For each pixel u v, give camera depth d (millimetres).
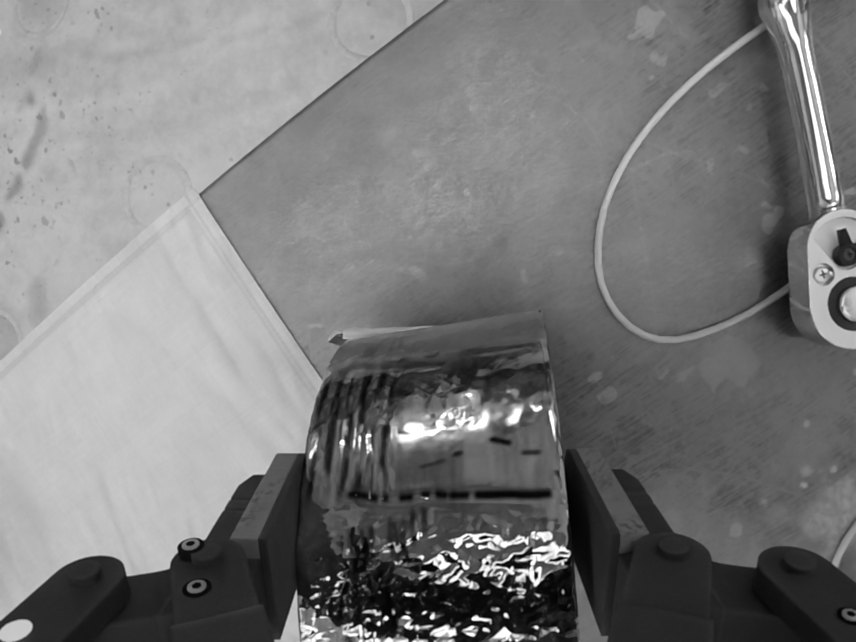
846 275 183
